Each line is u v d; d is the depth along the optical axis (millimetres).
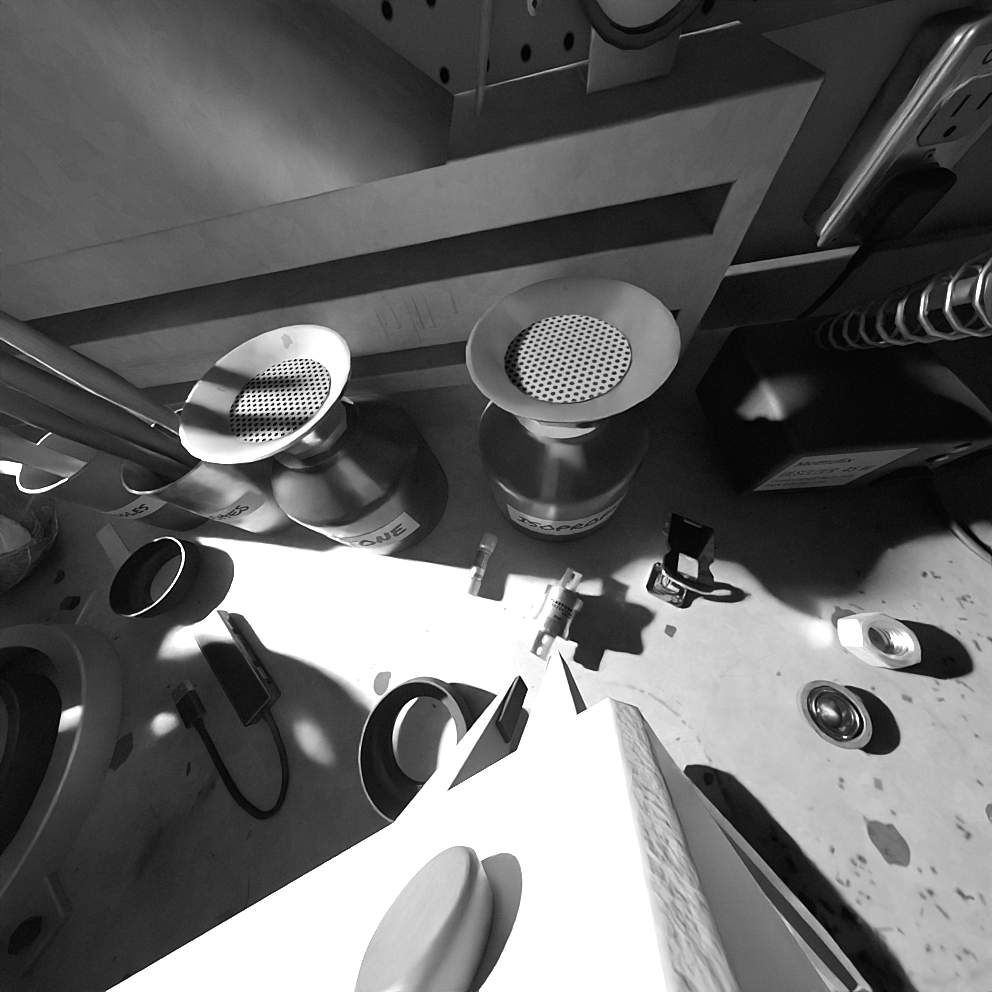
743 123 129
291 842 197
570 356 146
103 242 162
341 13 150
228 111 124
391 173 139
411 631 242
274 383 173
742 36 148
